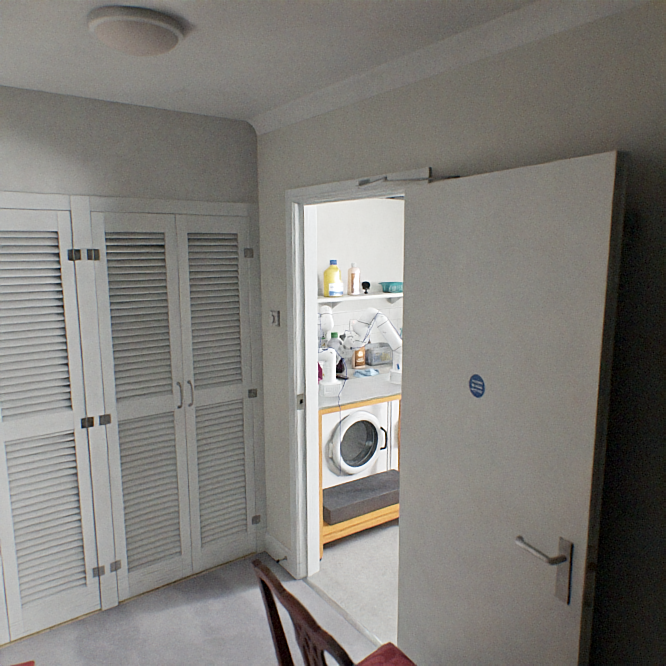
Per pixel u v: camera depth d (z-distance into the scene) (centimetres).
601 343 130.6
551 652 152.0
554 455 145.9
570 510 142.5
